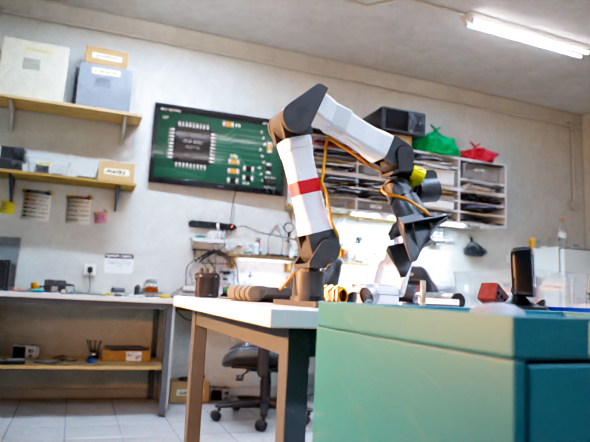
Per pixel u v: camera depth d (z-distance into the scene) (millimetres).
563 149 5923
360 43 4658
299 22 4349
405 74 5255
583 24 4125
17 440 2802
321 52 4872
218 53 4605
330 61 5004
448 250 5225
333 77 4995
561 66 4880
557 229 5756
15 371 3807
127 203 4215
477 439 453
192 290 4288
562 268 4915
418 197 1160
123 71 4091
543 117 5872
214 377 4297
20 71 3836
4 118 3971
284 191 4692
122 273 4142
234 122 4531
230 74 4641
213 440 3021
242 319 977
